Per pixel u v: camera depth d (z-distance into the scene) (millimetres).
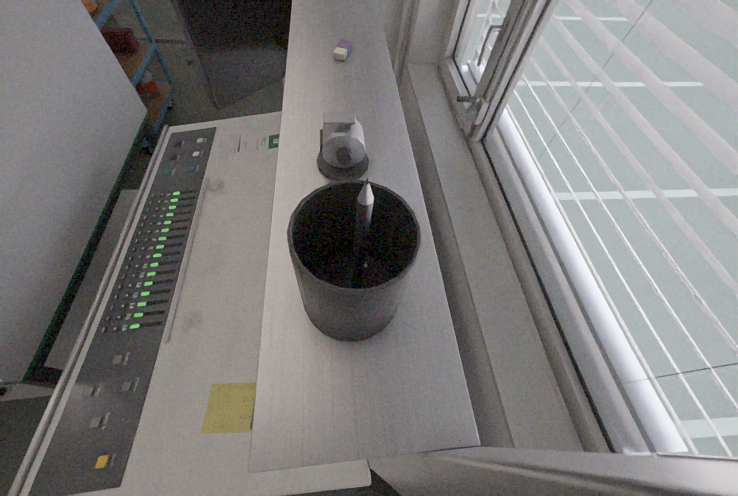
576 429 841
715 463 81
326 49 500
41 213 1036
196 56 807
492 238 1140
